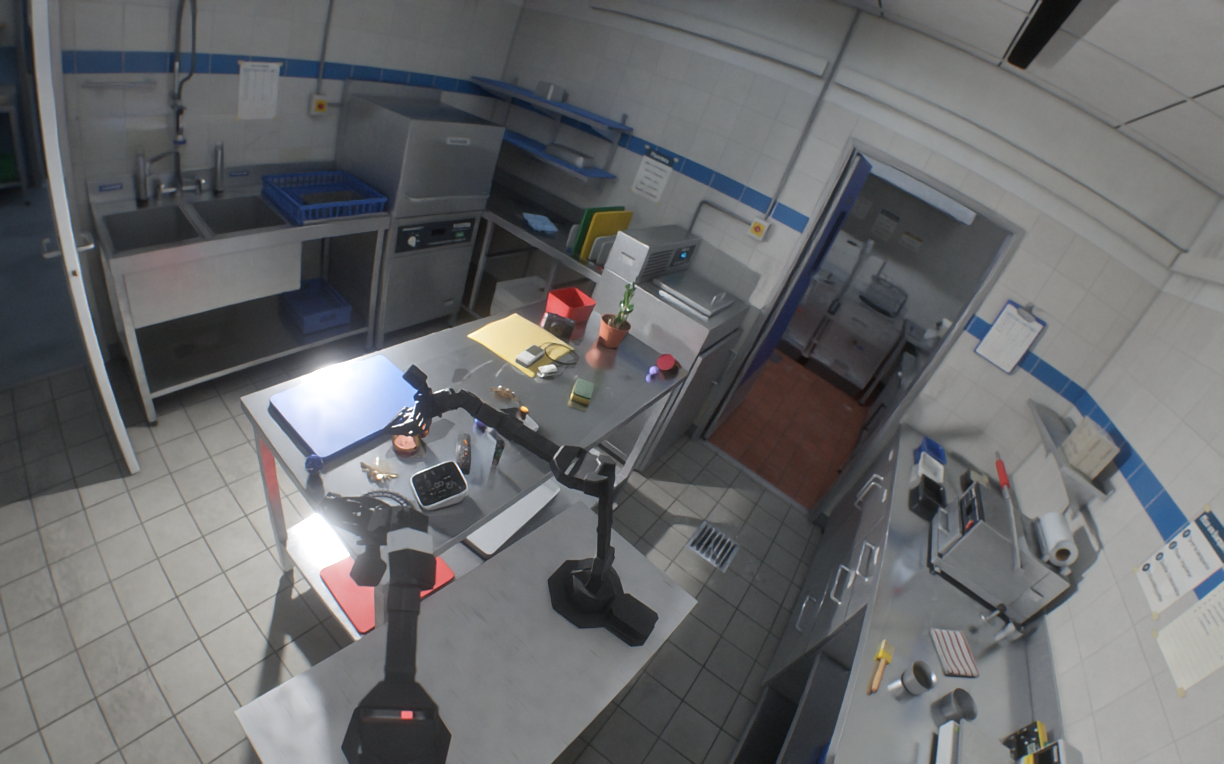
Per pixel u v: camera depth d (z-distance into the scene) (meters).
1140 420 1.337
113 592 1.274
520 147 2.942
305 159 2.462
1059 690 1.020
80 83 1.338
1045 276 1.837
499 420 1.044
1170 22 0.699
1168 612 0.819
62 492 1.434
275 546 1.714
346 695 0.828
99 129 1.501
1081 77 1.269
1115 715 0.788
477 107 3.239
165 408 1.987
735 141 2.521
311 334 2.540
